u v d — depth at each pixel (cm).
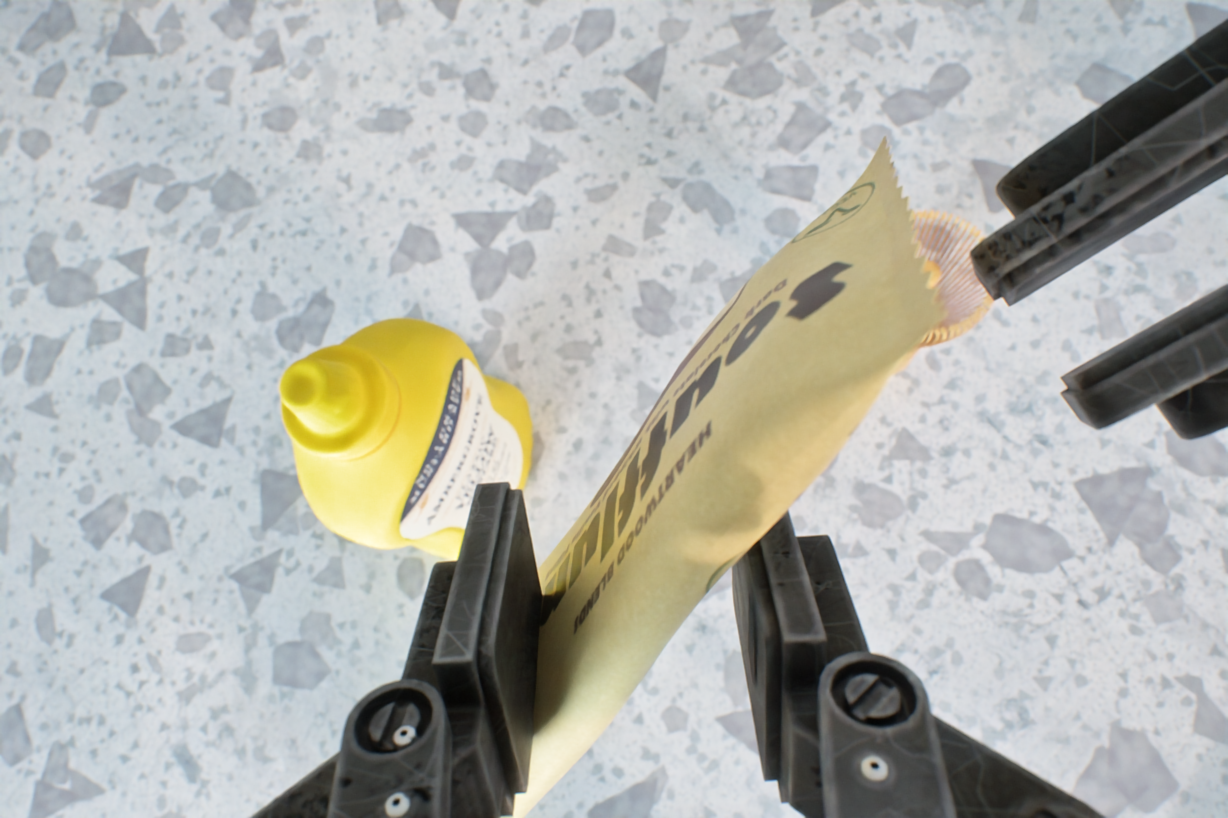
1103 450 39.4
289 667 43.9
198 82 54.2
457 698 10.2
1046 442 39.9
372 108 51.3
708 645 40.5
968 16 45.8
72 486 48.8
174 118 53.8
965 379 41.3
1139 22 44.0
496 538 11.9
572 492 43.4
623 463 13.3
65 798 44.4
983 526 39.6
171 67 54.8
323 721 42.9
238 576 45.6
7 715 46.1
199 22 55.3
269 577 45.3
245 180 51.7
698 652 40.5
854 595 39.8
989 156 43.7
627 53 49.0
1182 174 9.1
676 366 44.0
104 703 45.3
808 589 10.3
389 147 50.4
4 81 57.0
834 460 41.5
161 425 48.7
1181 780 35.8
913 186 44.1
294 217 50.4
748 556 11.1
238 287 50.0
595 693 11.4
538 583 14.2
